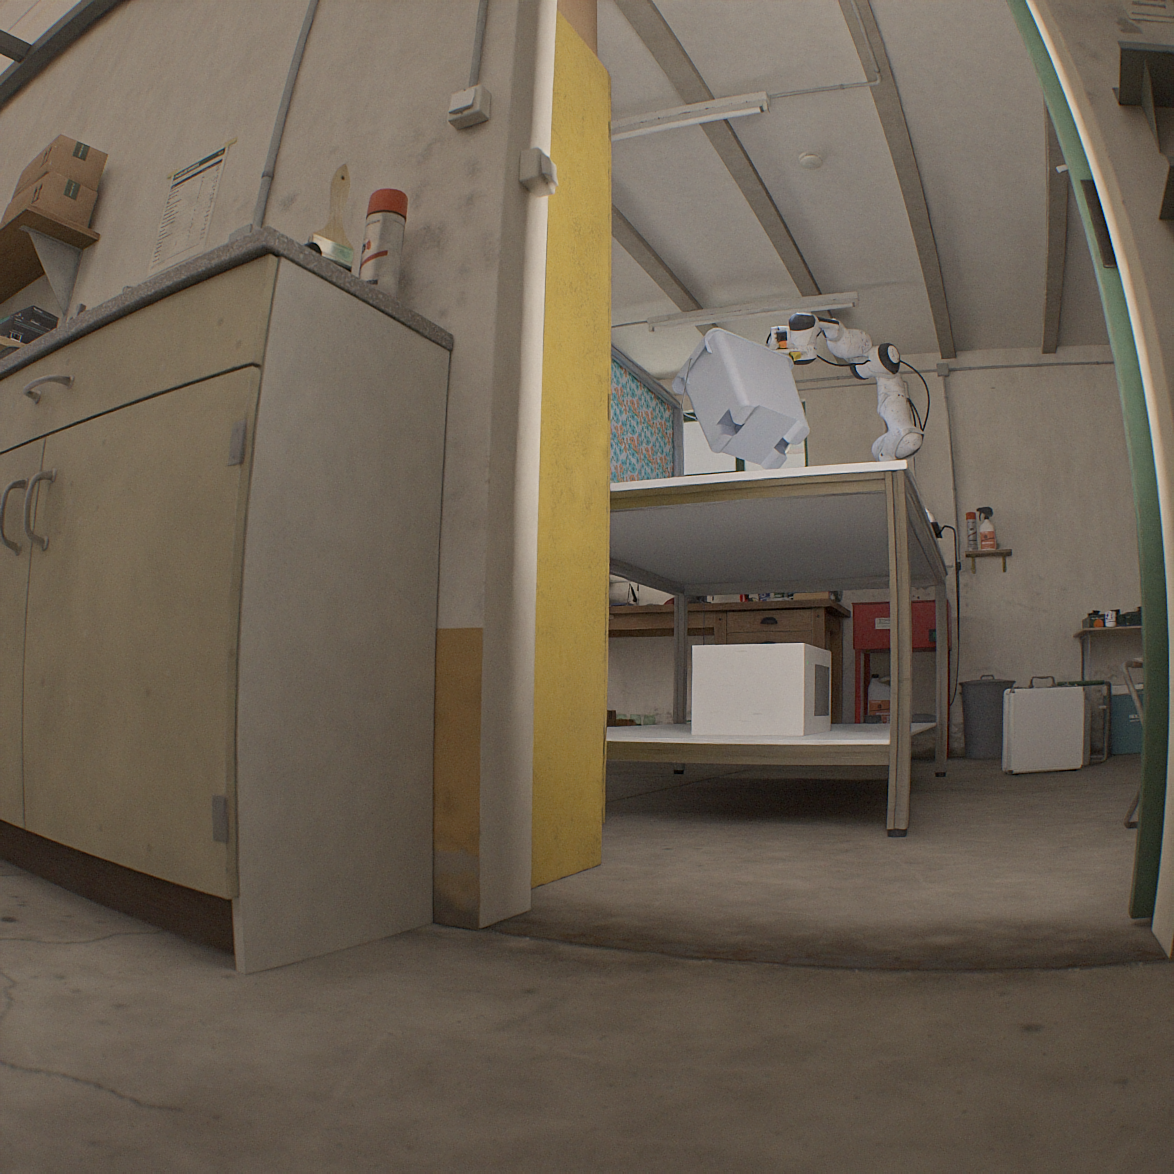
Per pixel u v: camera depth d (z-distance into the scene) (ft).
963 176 10.800
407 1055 2.302
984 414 16.930
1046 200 10.889
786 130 10.349
